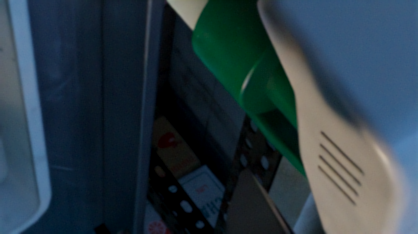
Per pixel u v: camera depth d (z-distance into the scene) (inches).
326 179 6.33
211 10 6.26
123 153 22.66
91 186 25.81
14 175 21.27
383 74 4.92
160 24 17.12
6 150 20.32
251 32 6.04
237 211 4.42
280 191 20.80
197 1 6.51
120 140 22.32
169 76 90.52
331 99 5.02
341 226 6.86
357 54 4.94
